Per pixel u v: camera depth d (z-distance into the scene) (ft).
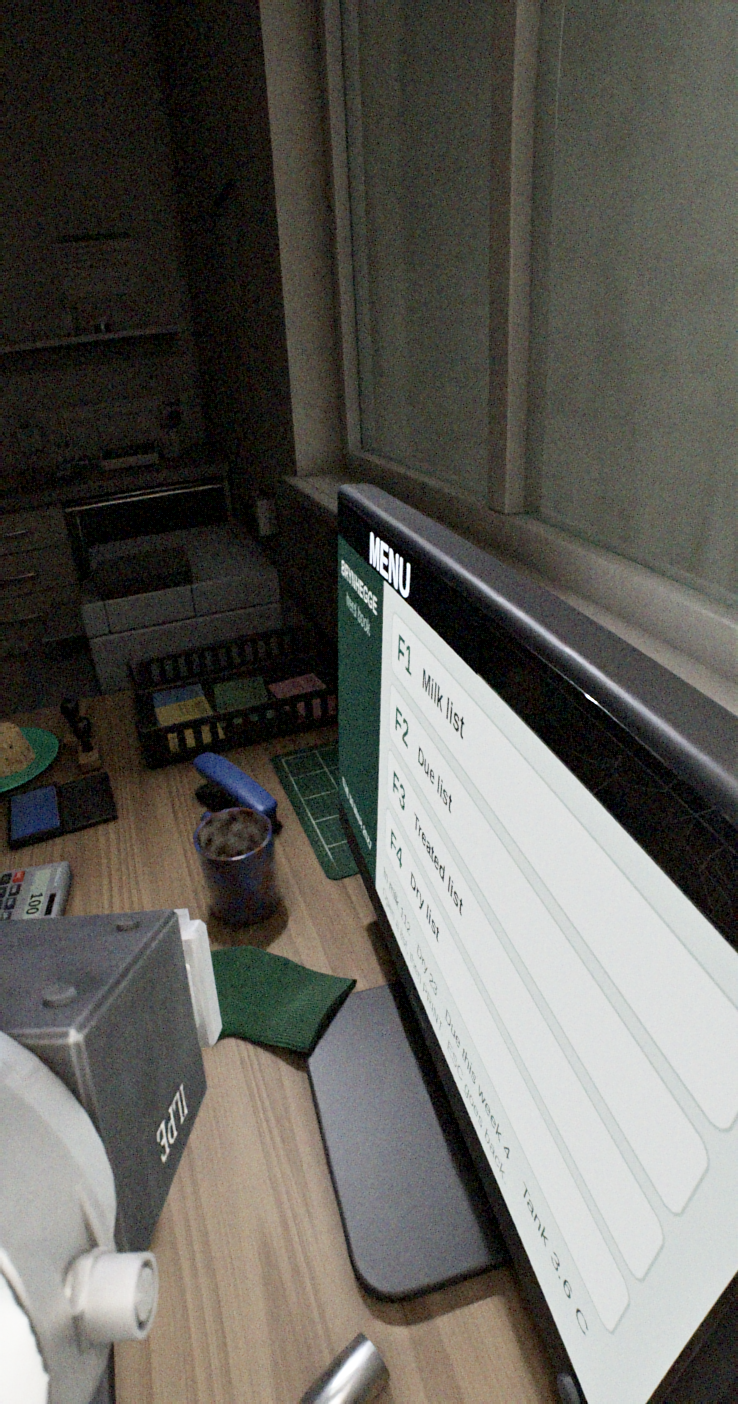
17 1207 0.241
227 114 4.395
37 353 7.778
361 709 1.667
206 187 5.692
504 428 2.563
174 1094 0.475
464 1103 1.199
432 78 5.192
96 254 7.496
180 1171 1.535
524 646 0.810
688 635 1.858
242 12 3.556
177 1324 1.253
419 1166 1.478
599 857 0.687
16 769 3.104
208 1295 1.297
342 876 2.437
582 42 5.430
